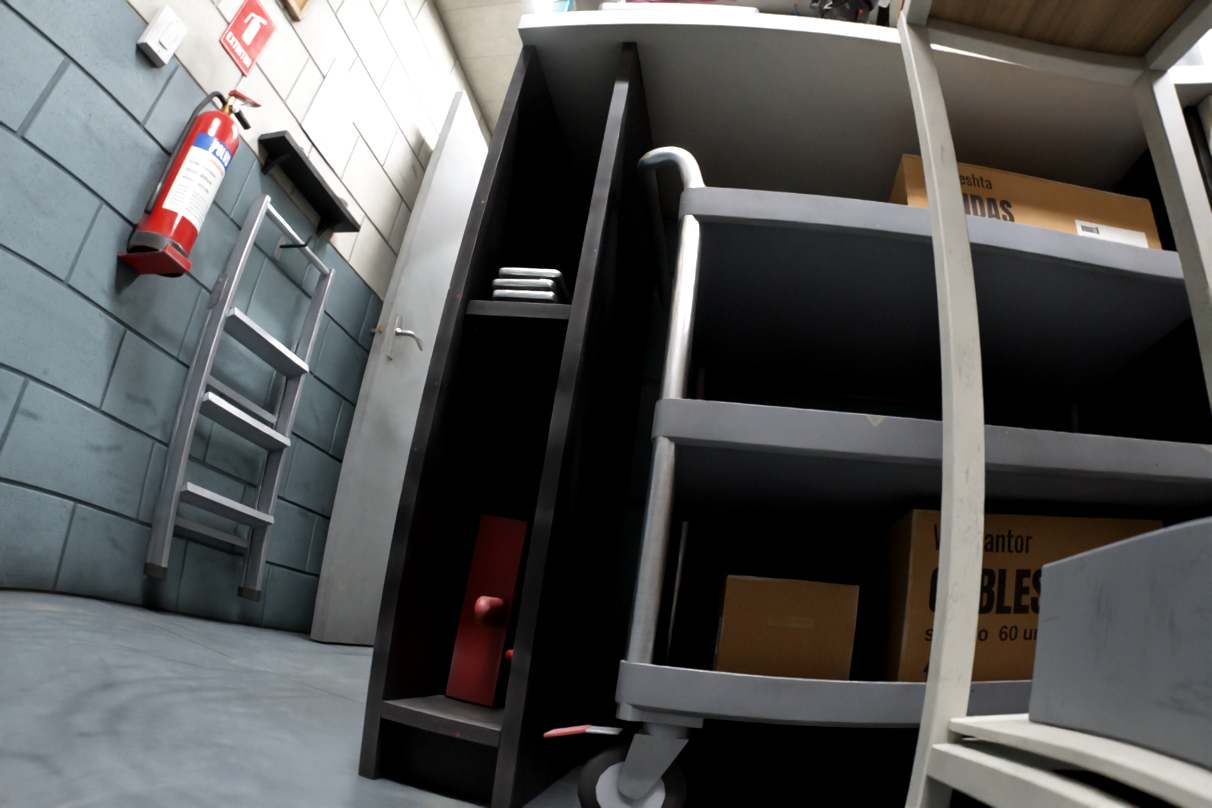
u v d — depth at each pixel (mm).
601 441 842
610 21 815
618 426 951
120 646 799
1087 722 270
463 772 609
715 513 917
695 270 688
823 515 846
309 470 2058
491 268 818
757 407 626
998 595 619
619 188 816
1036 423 1015
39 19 943
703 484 768
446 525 750
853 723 520
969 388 457
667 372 654
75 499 1114
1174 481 535
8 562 965
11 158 921
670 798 540
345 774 570
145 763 412
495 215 811
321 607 1871
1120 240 699
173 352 1409
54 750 395
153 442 1361
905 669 612
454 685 732
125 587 1250
